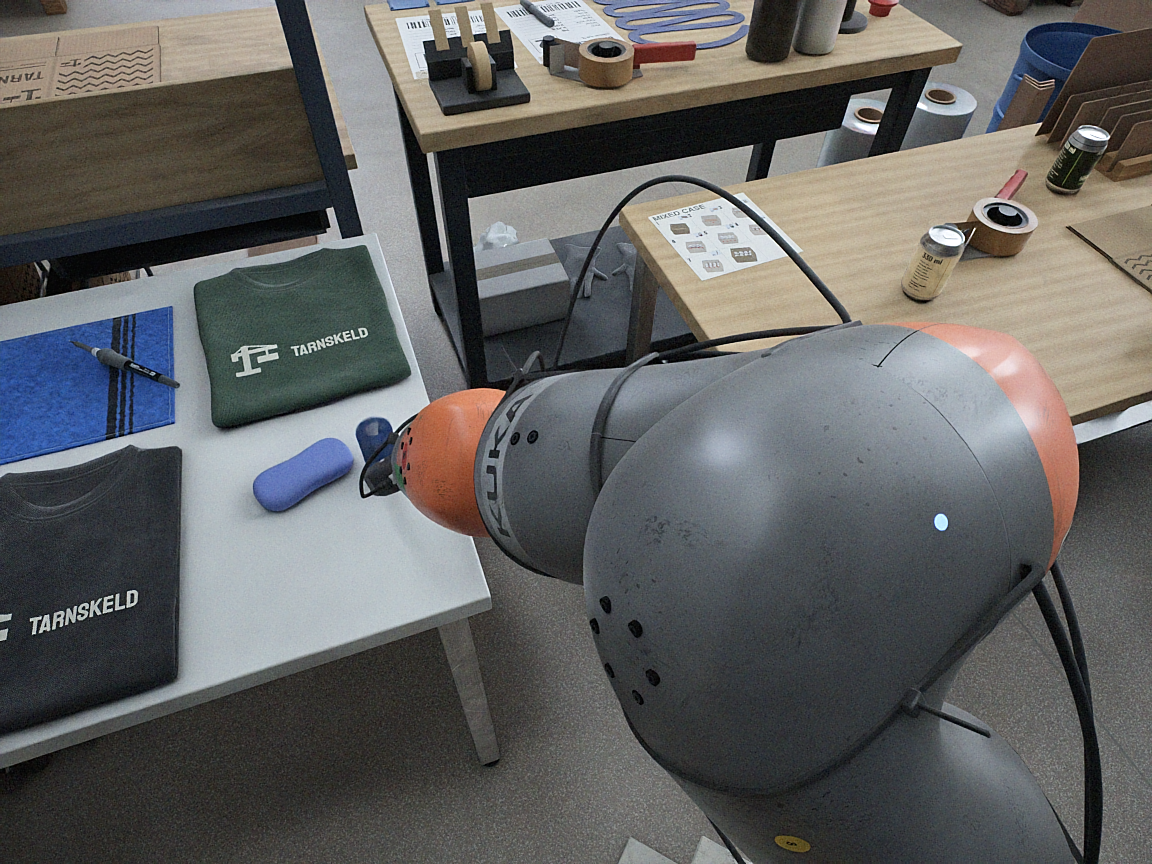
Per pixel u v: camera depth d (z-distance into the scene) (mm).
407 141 1823
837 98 1646
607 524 249
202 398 1011
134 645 767
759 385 250
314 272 1172
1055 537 253
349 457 926
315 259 1196
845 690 215
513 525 416
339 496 911
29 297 1672
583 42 1528
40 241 1125
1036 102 1771
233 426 980
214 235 1370
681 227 1317
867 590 212
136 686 739
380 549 864
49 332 1085
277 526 882
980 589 228
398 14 1604
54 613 795
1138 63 1459
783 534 209
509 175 1499
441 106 1314
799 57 1500
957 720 210
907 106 1668
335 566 849
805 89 1552
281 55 1468
